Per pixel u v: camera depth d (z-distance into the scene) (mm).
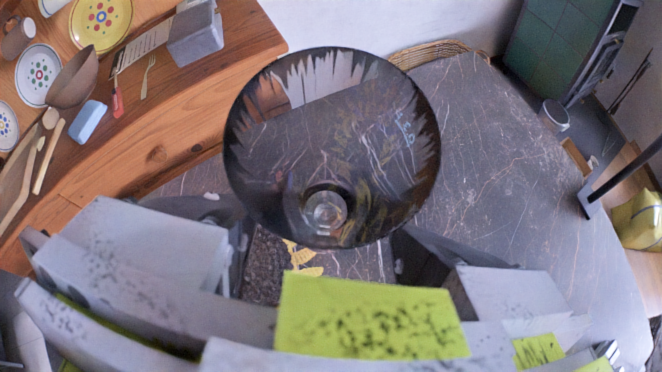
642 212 783
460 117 497
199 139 546
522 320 55
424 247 91
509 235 396
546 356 52
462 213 419
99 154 397
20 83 375
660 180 998
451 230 410
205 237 59
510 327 56
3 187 398
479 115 497
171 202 77
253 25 476
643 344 239
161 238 54
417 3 1018
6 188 391
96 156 395
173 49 402
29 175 384
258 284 393
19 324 929
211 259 53
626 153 1210
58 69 461
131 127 403
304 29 939
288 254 408
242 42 453
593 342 287
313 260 408
